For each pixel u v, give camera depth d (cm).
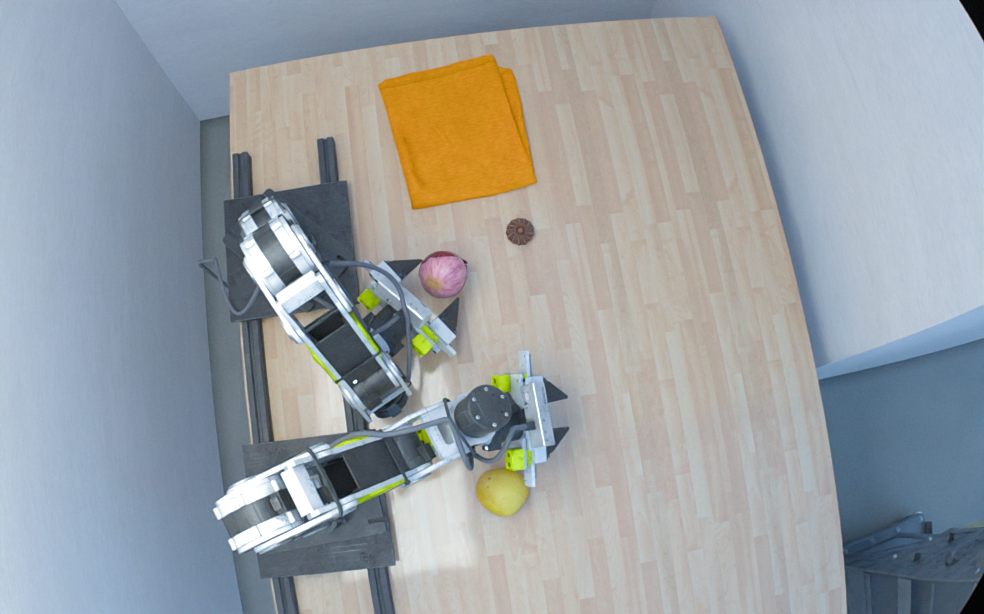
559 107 133.8
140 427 150.2
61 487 109.9
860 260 116.7
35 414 105.9
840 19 105.5
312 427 120.2
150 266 170.3
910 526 184.3
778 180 144.7
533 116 133.3
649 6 199.8
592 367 122.9
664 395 122.0
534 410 98.8
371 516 112.6
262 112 133.2
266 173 130.4
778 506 117.6
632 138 132.5
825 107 118.9
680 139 132.7
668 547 116.2
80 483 117.4
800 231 138.6
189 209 205.8
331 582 114.4
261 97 134.0
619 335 124.2
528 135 132.4
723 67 136.6
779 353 123.7
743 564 115.4
